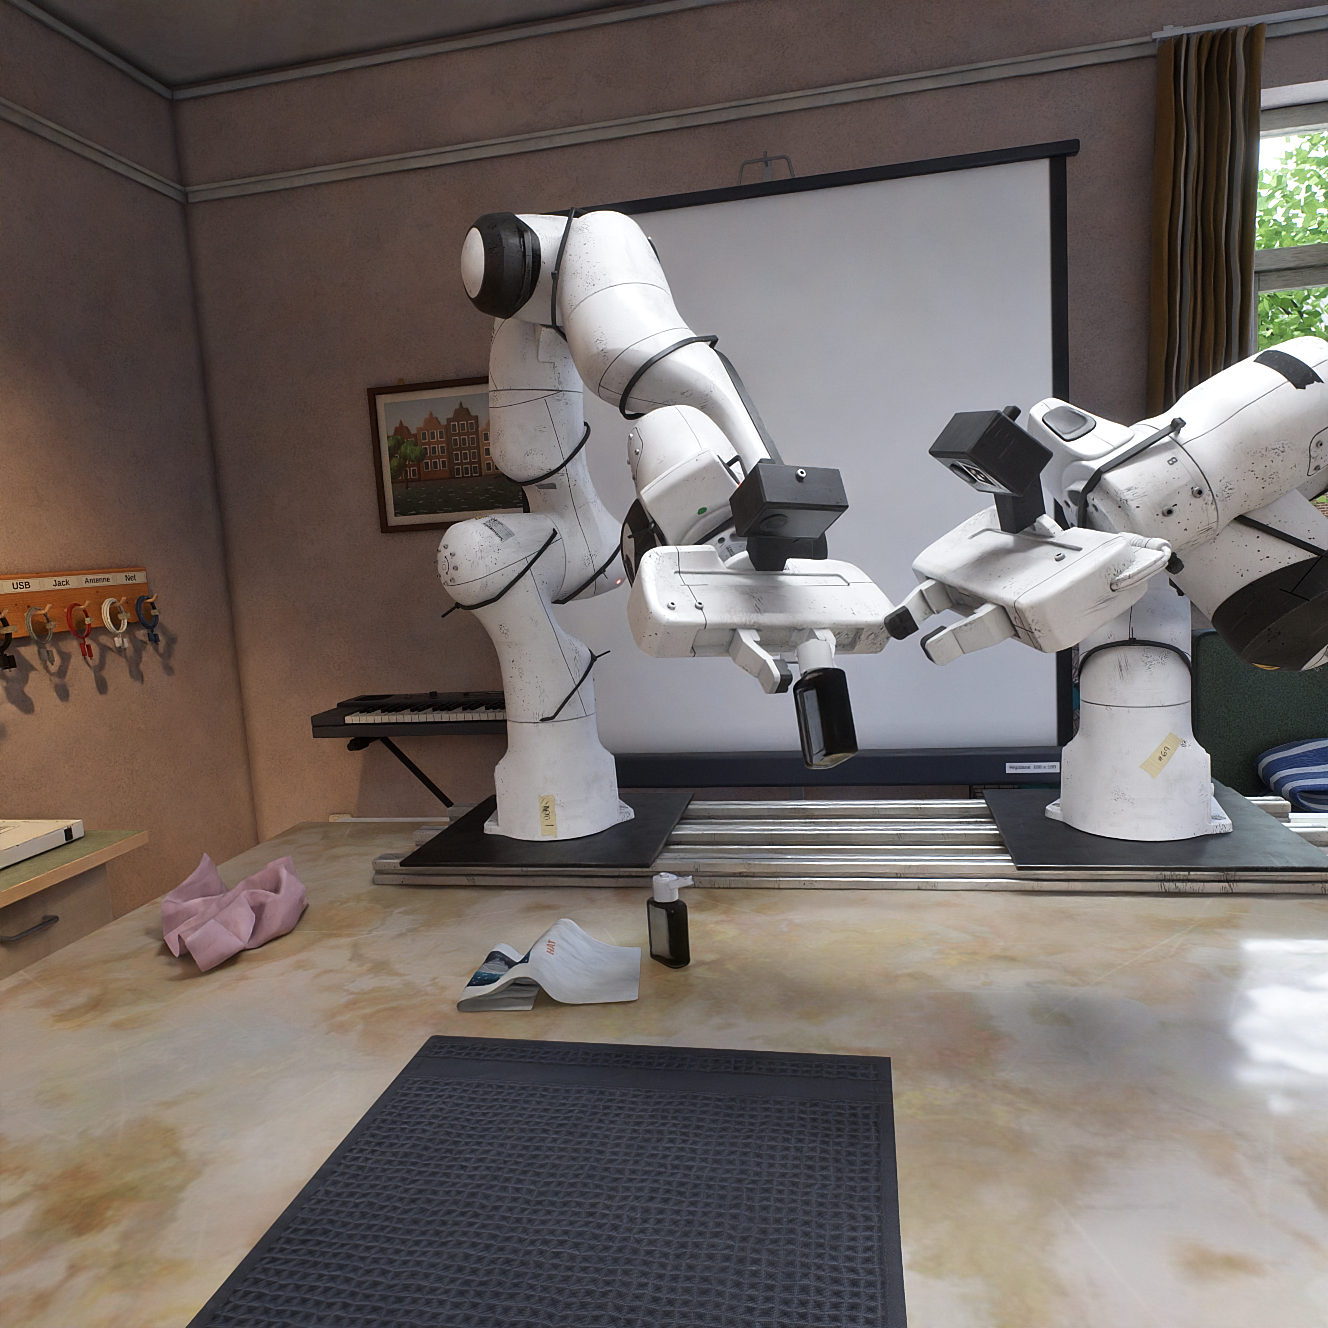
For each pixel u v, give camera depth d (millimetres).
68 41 2760
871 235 1724
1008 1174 581
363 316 3139
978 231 1688
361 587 3266
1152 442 596
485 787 3271
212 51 2963
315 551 3282
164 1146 663
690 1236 542
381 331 3133
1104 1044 715
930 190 1695
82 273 2779
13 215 2559
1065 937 900
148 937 1044
